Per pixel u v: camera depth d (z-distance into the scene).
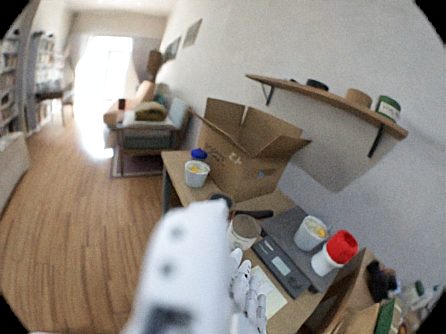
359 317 0.115
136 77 4.368
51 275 0.372
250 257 0.376
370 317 0.088
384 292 0.152
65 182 1.048
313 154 0.609
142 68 4.270
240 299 0.081
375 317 0.077
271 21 0.654
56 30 1.179
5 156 0.398
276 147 0.453
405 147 0.263
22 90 0.850
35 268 0.308
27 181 0.734
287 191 0.737
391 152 0.316
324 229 0.383
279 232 0.428
